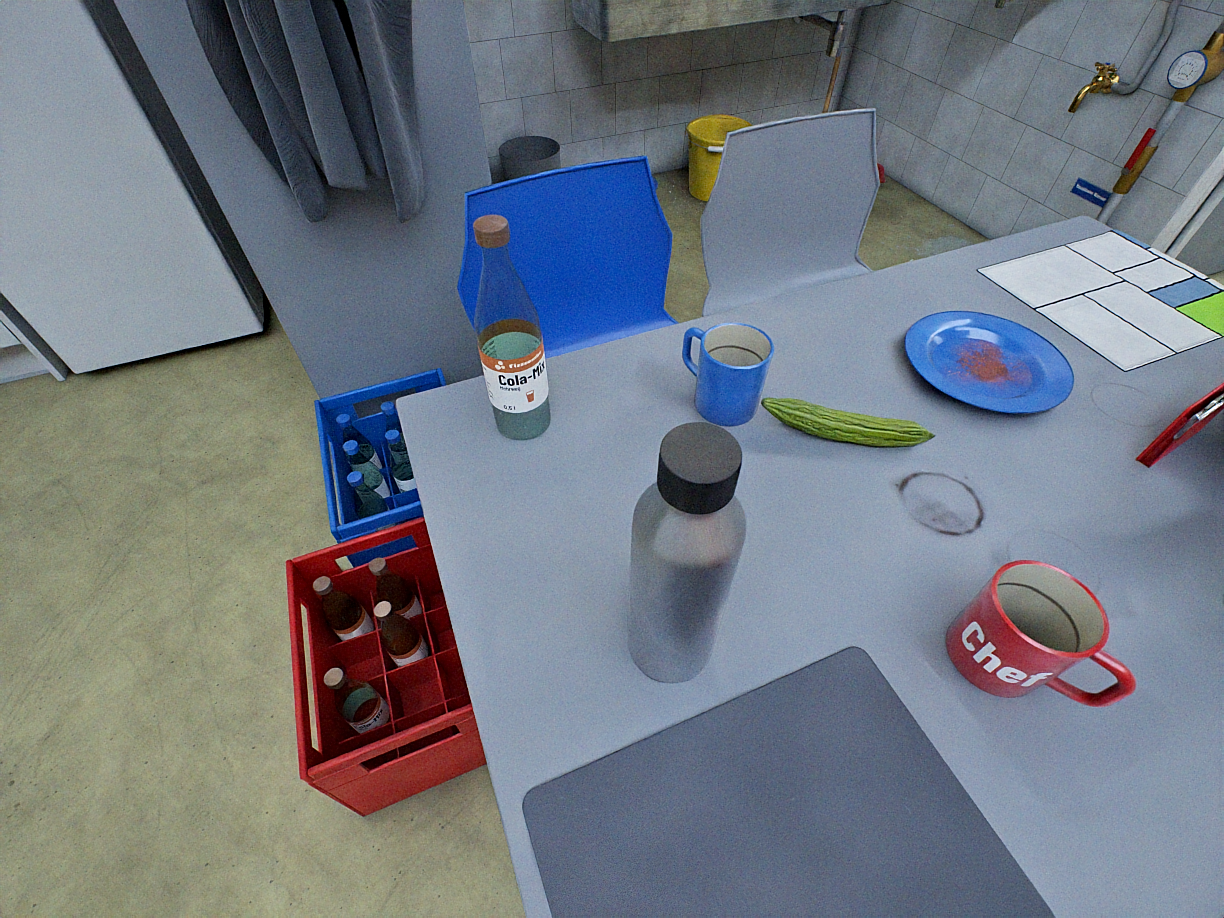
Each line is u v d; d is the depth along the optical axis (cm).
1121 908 41.6
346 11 94.3
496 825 108.2
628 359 80.2
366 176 104.7
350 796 99.6
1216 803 45.7
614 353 81.1
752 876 42.7
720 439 34.7
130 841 107.1
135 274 170.1
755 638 54.6
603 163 103.6
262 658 128.8
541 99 236.8
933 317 82.5
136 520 152.7
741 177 118.2
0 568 143.9
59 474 162.9
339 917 99.7
